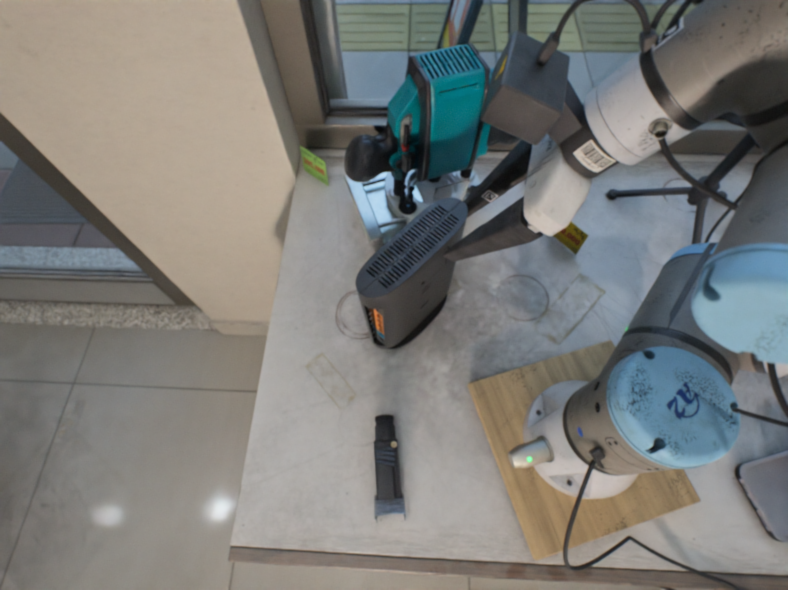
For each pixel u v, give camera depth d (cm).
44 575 108.2
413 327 55.7
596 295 59.2
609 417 33.2
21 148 77.2
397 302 44.2
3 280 128.5
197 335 136.4
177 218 81.6
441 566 45.6
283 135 63.0
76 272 125.3
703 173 68.0
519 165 39.8
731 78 23.2
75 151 66.4
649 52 26.0
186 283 106.9
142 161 67.8
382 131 54.6
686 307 36.0
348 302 59.9
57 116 60.2
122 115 59.6
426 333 57.5
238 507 48.8
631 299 58.7
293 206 67.8
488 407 51.6
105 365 133.0
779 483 47.5
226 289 108.9
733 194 66.0
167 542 110.7
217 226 83.4
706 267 21.6
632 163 30.2
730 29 22.1
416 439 51.5
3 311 142.1
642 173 68.4
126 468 119.2
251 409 125.4
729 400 31.1
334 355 56.6
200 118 59.5
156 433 123.2
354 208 67.2
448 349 56.4
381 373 55.3
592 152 30.5
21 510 115.1
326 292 60.8
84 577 107.8
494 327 57.6
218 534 111.2
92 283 127.3
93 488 117.1
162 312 140.0
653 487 47.1
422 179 55.5
